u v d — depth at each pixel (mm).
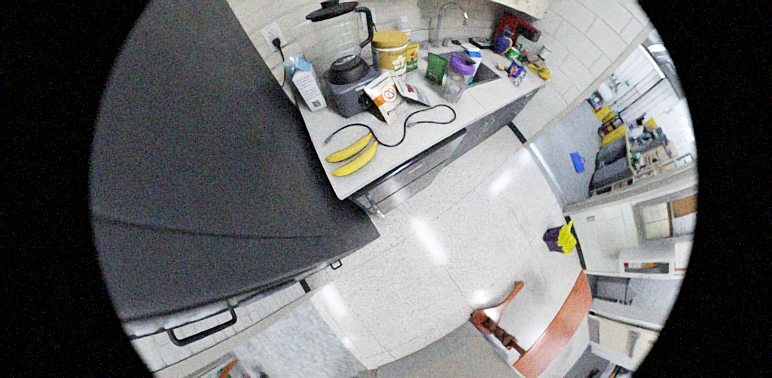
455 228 1295
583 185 1350
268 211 157
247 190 132
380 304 1120
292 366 808
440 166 888
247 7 155
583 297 363
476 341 722
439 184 1407
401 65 487
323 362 880
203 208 64
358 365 892
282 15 268
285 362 817
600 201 713
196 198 59
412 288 1160
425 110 540
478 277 1156
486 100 568
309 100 495
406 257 1239
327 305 1107
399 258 1238
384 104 467
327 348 950
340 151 468
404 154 494
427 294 1138
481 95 577
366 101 462
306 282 1166
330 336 1001
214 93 99
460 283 1152
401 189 805
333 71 397
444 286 1153
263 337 905
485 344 641
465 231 1283
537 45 657
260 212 140
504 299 1012
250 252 96
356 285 1172
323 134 525
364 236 643
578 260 1049
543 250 1165
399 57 446
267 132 246
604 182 1000
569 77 580
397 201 1076
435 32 658
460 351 710
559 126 1657
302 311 1072
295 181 289
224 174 101
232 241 82
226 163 109
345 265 1223
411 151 496
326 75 442
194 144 66
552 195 1336
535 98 1040
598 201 744
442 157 720
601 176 1081
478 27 704
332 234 331
